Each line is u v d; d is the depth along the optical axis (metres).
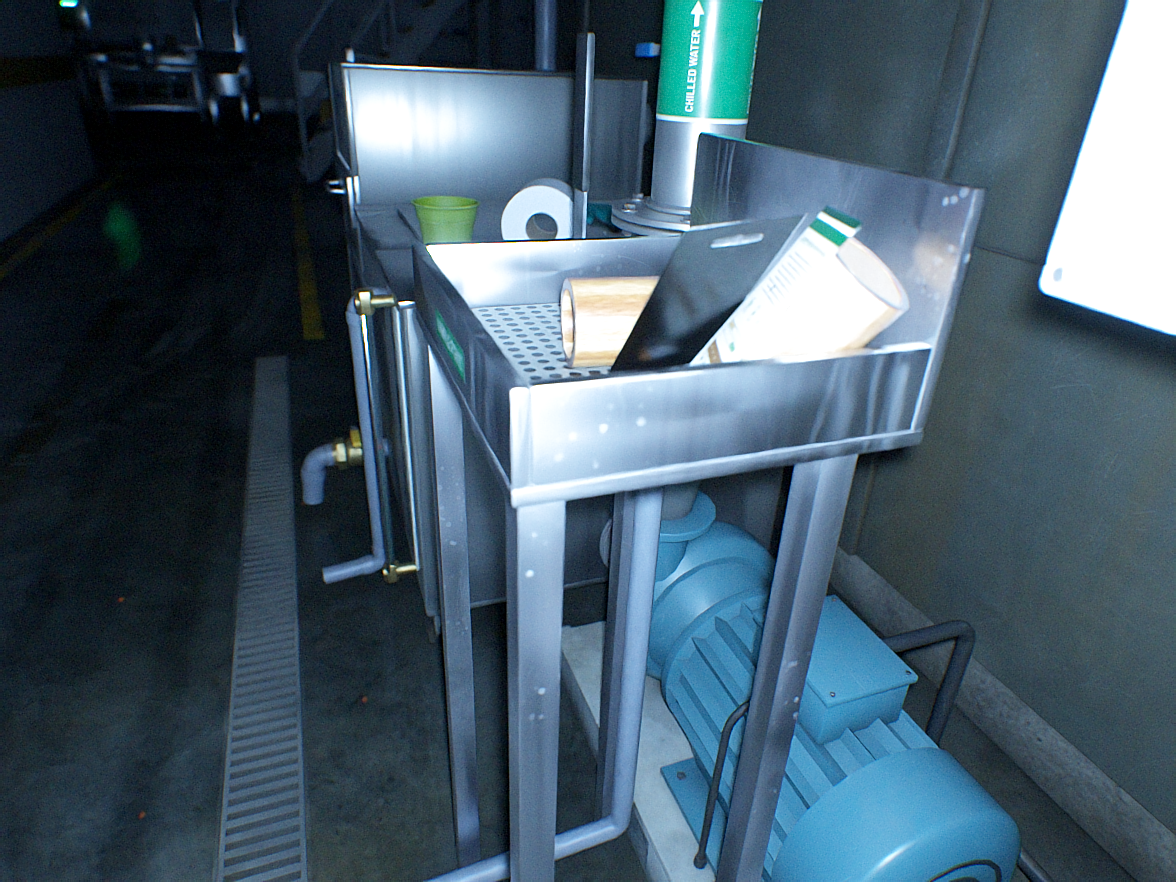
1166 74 0.283
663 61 0.866
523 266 0.730
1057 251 0.333
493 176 1.925
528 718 0.519
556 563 0.467
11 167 4.217
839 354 0.471
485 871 1.035
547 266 0.739
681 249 0.443
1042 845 1.167
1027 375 1.161
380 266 1.334
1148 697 1.045
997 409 1.221
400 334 1.255
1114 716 1.096
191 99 12.057
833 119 1.502
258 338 3.027
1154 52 0.286
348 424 2.369
